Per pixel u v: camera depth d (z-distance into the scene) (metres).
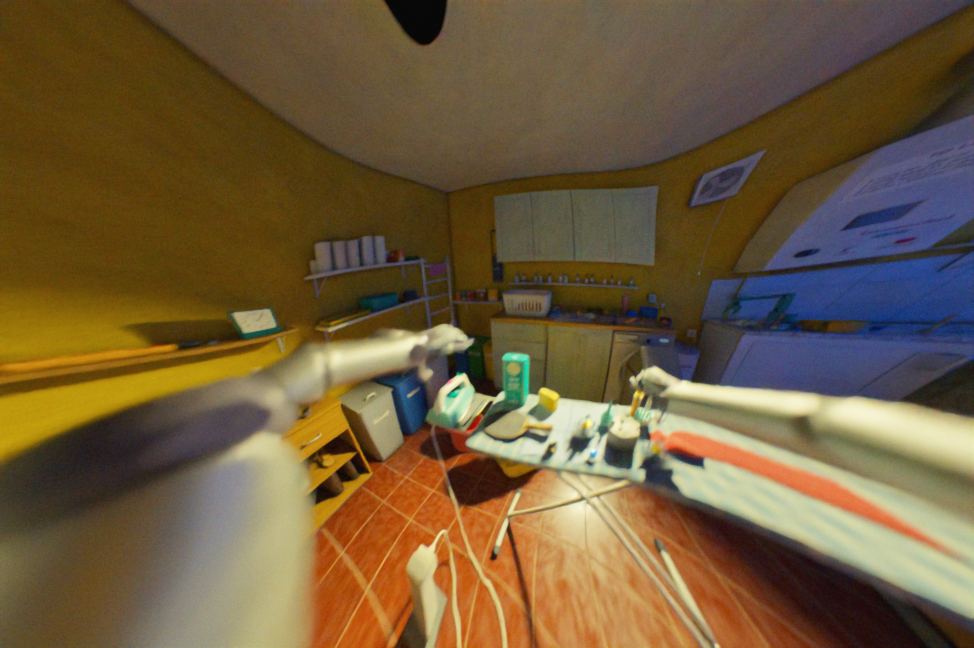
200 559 0.156
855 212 1.324
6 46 0.772
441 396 0.782
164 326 0.834
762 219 1.523
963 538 0.473
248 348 0.980
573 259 1.996
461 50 0.785
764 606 0.871
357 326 1.687
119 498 0.147
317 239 1.255
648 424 0.663
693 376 1.919
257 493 0.170
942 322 1.280
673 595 0.835
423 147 1.353
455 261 2.879
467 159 1.656
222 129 0.942
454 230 2.745
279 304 1.086
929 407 1.372
